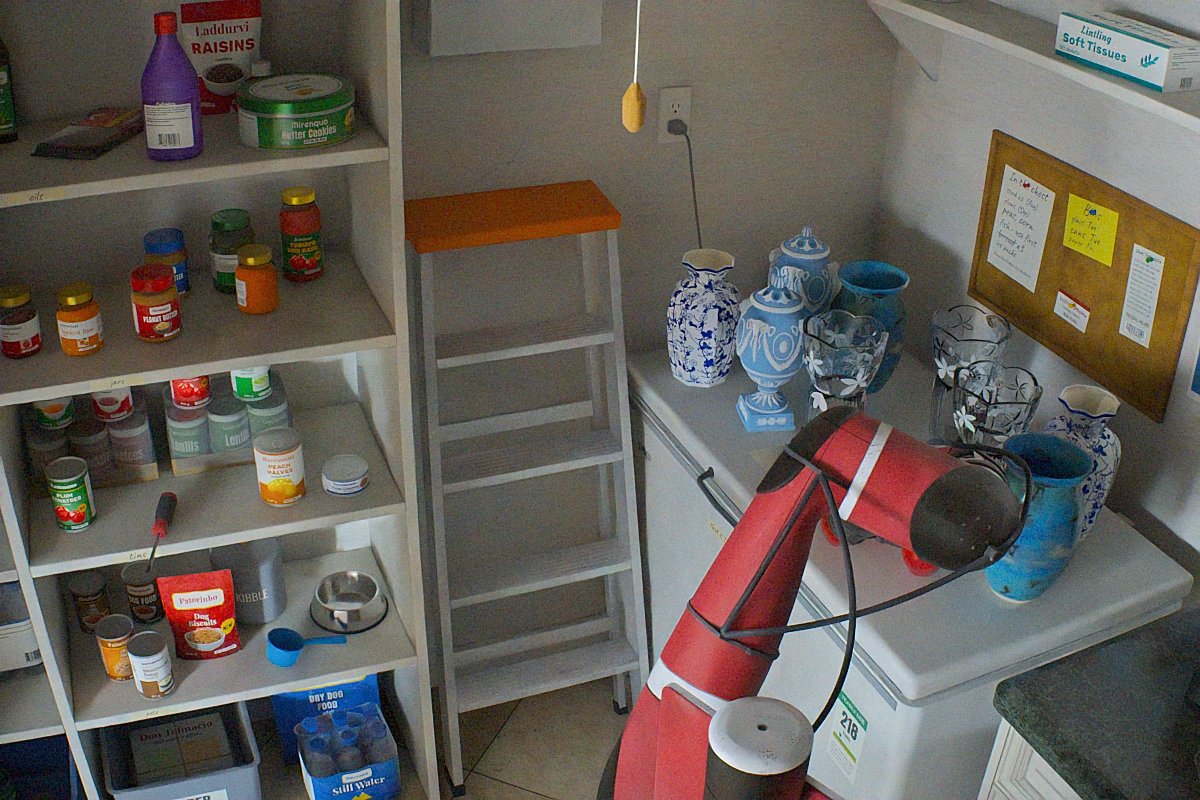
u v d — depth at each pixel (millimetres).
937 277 2625
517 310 2505
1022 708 1572
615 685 2739
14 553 1842
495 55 2257
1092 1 2069
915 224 2671
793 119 2596
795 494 1167
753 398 2333
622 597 2763
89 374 1801
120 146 1812
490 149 2332
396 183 1880
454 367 2497
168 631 2273
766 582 1167
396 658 2268
